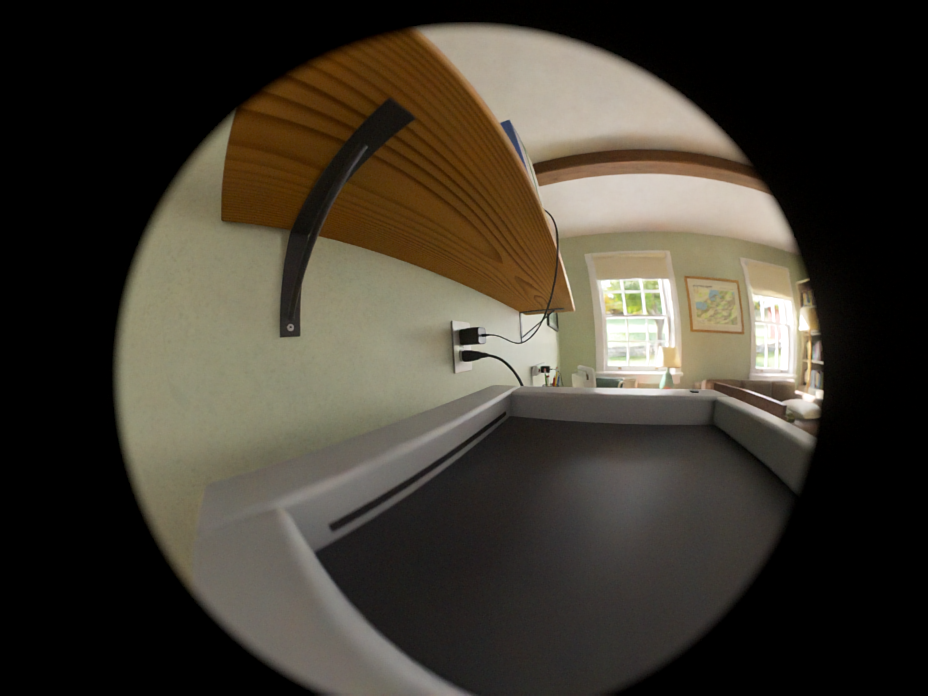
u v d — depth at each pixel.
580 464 0.135
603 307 1.824
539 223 0.200
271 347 0.146
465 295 0.459
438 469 0.146
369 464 0.098
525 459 0.156
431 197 0.152
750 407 0.070
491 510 0.101
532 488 0.117
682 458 0.099
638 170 0.561
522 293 0.533
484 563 0.065
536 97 0.333
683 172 0.375
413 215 0.178
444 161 0.105
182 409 0.061
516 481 0.127
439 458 0.147
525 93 0.319
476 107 0.054
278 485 0.062
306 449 0.177
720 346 1.046
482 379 0.534
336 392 0.215
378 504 0.097
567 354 2.044
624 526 0.066
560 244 1.867
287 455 0.156
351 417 0.232
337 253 0.199
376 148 0.077
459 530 0.086
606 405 0.206
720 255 0.827
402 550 0.071
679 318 1.297
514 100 0.373
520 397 0.265
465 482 0.131
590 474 0.119
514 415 0.273
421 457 0.131
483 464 0.154
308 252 0.118
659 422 0.169
